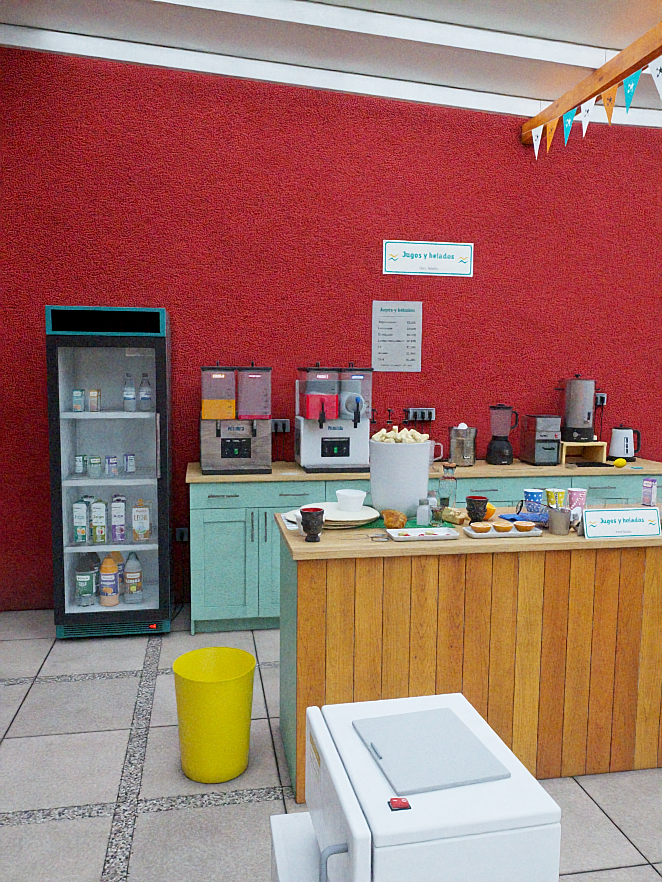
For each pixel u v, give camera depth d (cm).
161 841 221.8
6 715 300.4
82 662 354.5
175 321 426.5
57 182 407.2
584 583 251.7
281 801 242.8
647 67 337.2
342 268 440.9
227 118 419.9
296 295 437.6
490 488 411.2
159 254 421.0
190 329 428.5
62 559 371.1
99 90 406.1
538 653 251.4
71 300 415.0
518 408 470.8
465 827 87.0
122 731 288.0
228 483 384.2
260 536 390.3
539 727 254.5
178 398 431.4
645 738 262.7
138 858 214.1
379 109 434.9
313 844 116.3
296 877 108.8
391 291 447.8
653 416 488.8
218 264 427.5
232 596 391.8
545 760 256.3
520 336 465.9
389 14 344.1
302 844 116.3
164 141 415.0
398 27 345.4
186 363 430.2
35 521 424.1
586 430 446.5
